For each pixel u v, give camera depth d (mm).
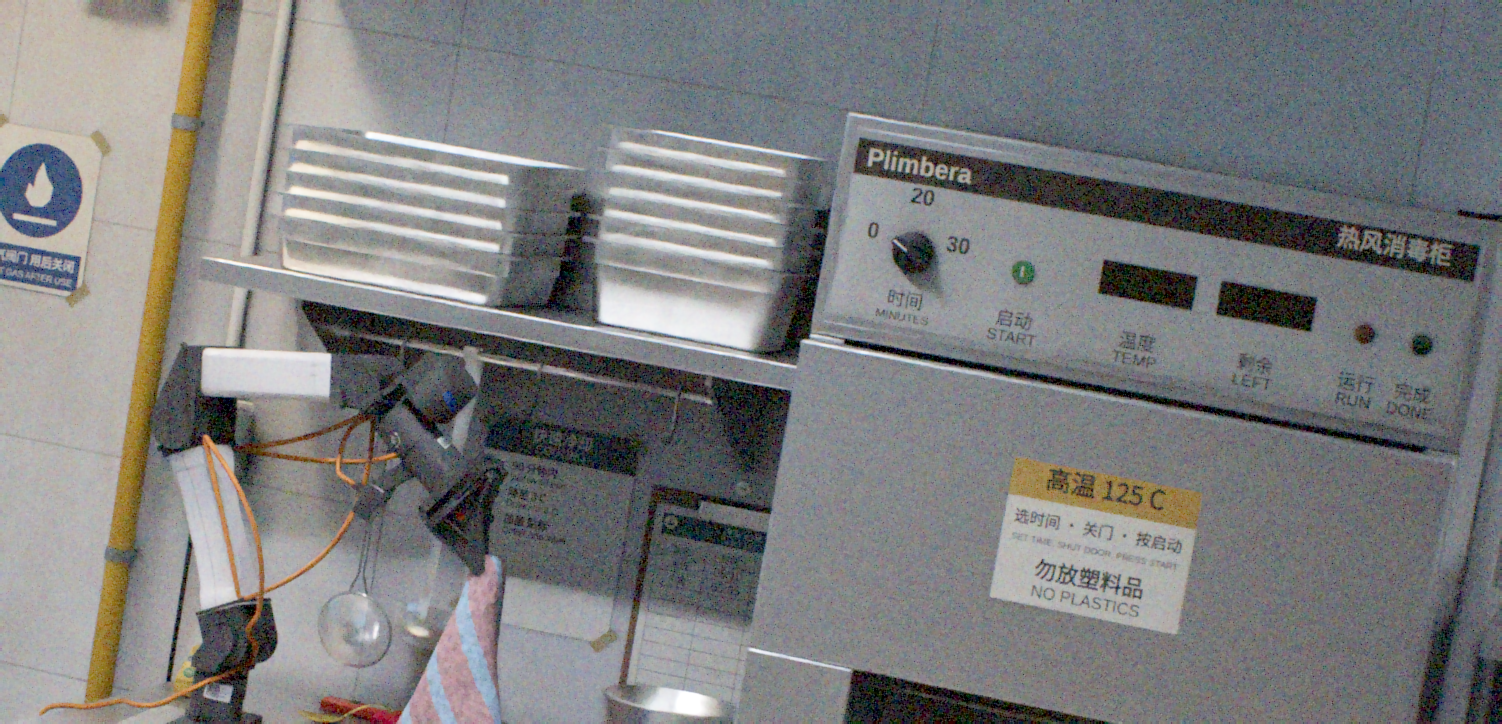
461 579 5048
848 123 4203
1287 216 4054
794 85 4861
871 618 4192
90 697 5150
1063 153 4133
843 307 4208
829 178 4857
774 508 4216
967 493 4149
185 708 4697
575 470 4987
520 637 5029
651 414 4952
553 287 4964
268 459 5117
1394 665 4024
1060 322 4136
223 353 4639
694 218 4669
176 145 5050
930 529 4165
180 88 5045
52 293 5191
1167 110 4721
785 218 4640
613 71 4932
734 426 4798
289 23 5048
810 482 4201
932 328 4180
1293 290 4058
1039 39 4762
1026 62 4769
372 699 5099
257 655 4660
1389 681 4027
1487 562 4113
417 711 4552
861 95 4836
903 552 4176
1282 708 4064
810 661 4218
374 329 5057
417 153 4716
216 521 4656
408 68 5015
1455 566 4290
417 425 4519
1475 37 4600
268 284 4775
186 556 5106
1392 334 4030
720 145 4639
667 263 4684
